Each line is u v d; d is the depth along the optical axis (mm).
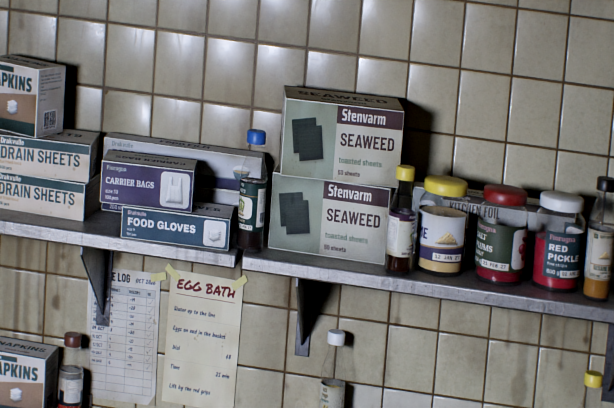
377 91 3072
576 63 3022
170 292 3168
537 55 3028
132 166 2886
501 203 2858
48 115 2997
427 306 3119
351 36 3063
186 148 3040
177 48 3104
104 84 3132
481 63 3042
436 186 2875
